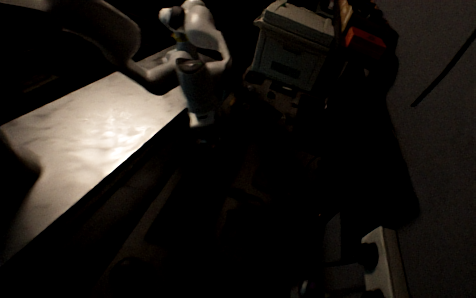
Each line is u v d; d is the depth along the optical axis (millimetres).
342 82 833
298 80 1394
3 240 568
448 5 509
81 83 1881
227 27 3693
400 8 777
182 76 548
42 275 1039
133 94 1052
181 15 835
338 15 922
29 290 646
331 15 2267
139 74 681
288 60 1309
